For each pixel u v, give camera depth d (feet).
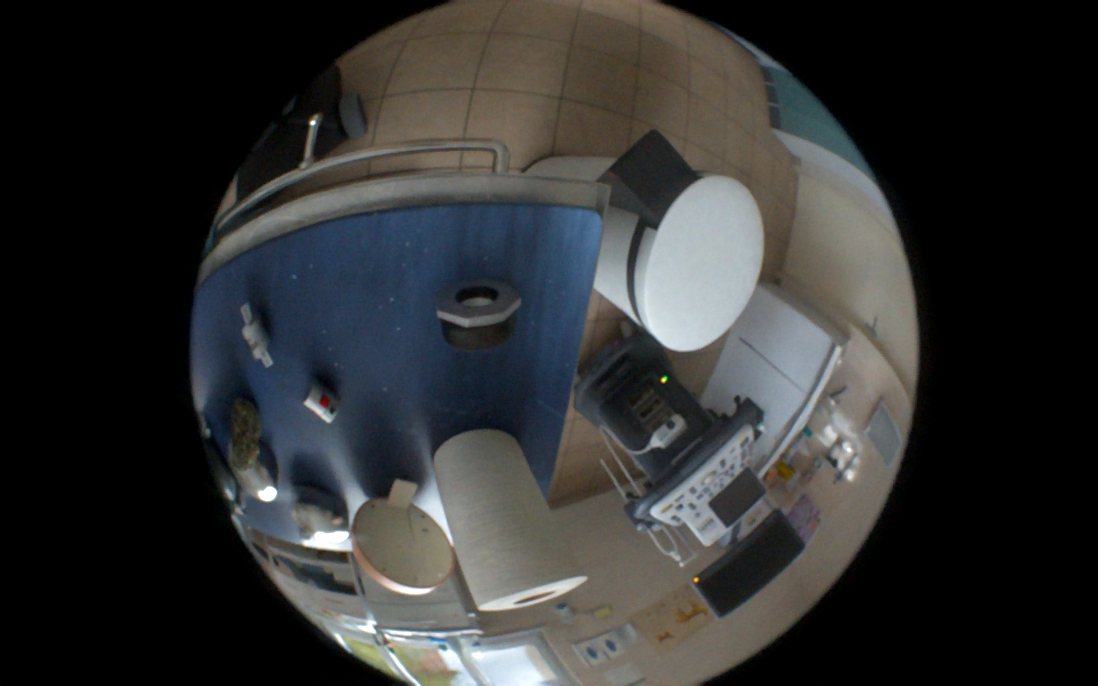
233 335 0.482
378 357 0.814
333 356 0.740
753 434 3.108
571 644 3.649
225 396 0.513
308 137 0.412
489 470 0.975
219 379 0.470
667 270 1.371
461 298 0.775
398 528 1.044
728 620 3.549
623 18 1.598
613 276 1.661
